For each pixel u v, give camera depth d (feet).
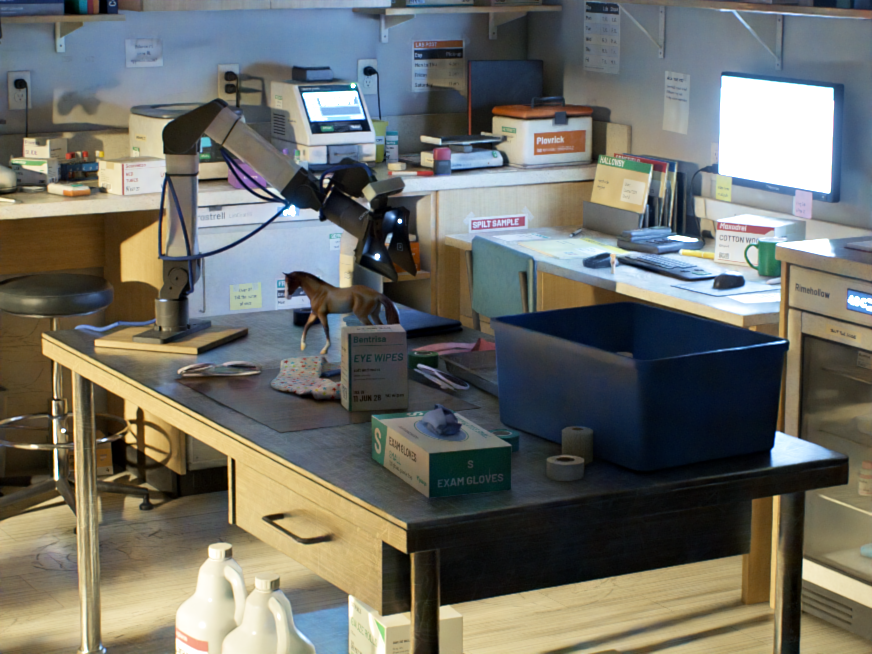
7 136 21.038
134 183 19.751
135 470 21.502
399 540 9.406
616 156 21.671
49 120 21.285
